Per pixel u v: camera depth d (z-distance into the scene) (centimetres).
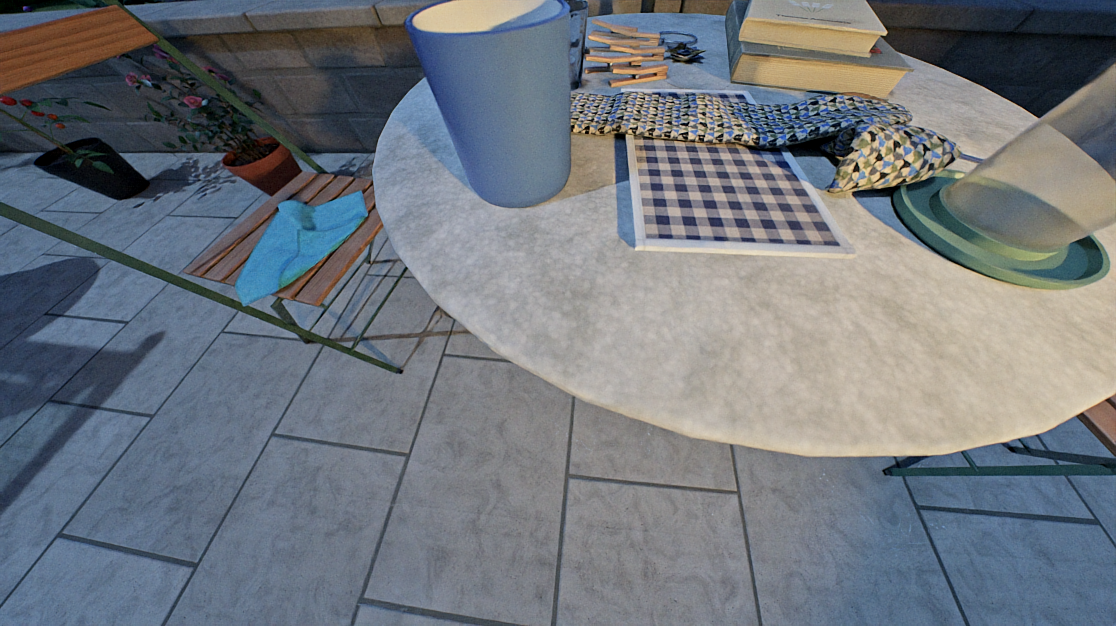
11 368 89.4
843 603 56.1
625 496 67.8
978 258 14.8
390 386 83.9
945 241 15.6
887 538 61.5
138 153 168.7
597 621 56.0
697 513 65.5
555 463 72.3
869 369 12.6
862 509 64.6
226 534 64.5
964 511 63.7
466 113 13.6
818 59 26.2
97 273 112.7
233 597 58.5
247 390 83.9
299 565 61.4
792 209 18.0
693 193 19.0
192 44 115.7
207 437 76.6
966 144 22.8
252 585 59.5
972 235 15.7
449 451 74.2
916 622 54.1
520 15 15.5
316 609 57.5
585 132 23.8
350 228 56.2
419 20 13.3
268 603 57.9
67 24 41.1
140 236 125.1
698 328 14.0
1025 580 56.7
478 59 11.5
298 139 153.2
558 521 65.6
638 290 15.3
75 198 144.0
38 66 39.0
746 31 28.8
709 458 71.7
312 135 150.3
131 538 64.2
